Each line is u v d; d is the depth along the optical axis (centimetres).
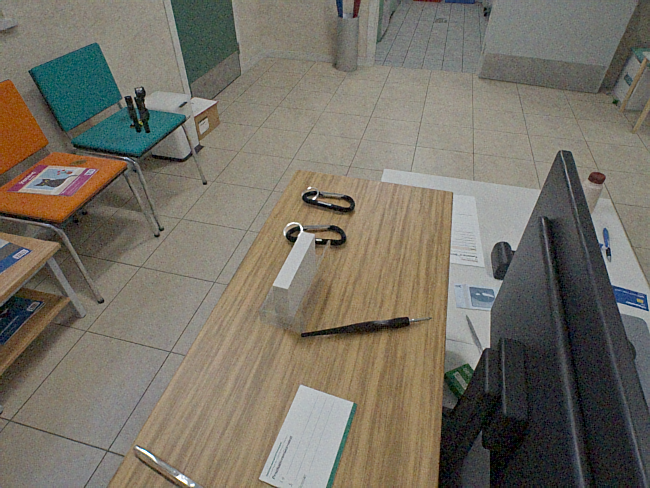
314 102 353.1
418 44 478.0
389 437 34.5
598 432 29.5
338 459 33.0
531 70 375.3
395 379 38.5
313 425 35.0
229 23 361.5
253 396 37.2
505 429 41.4
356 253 51.4
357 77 397.9
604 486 27.4
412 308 44.8
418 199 60.2
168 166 274.0
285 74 403.9
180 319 178.6
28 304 164.7
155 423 35.3
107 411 147.7
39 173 179.1
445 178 127.0
